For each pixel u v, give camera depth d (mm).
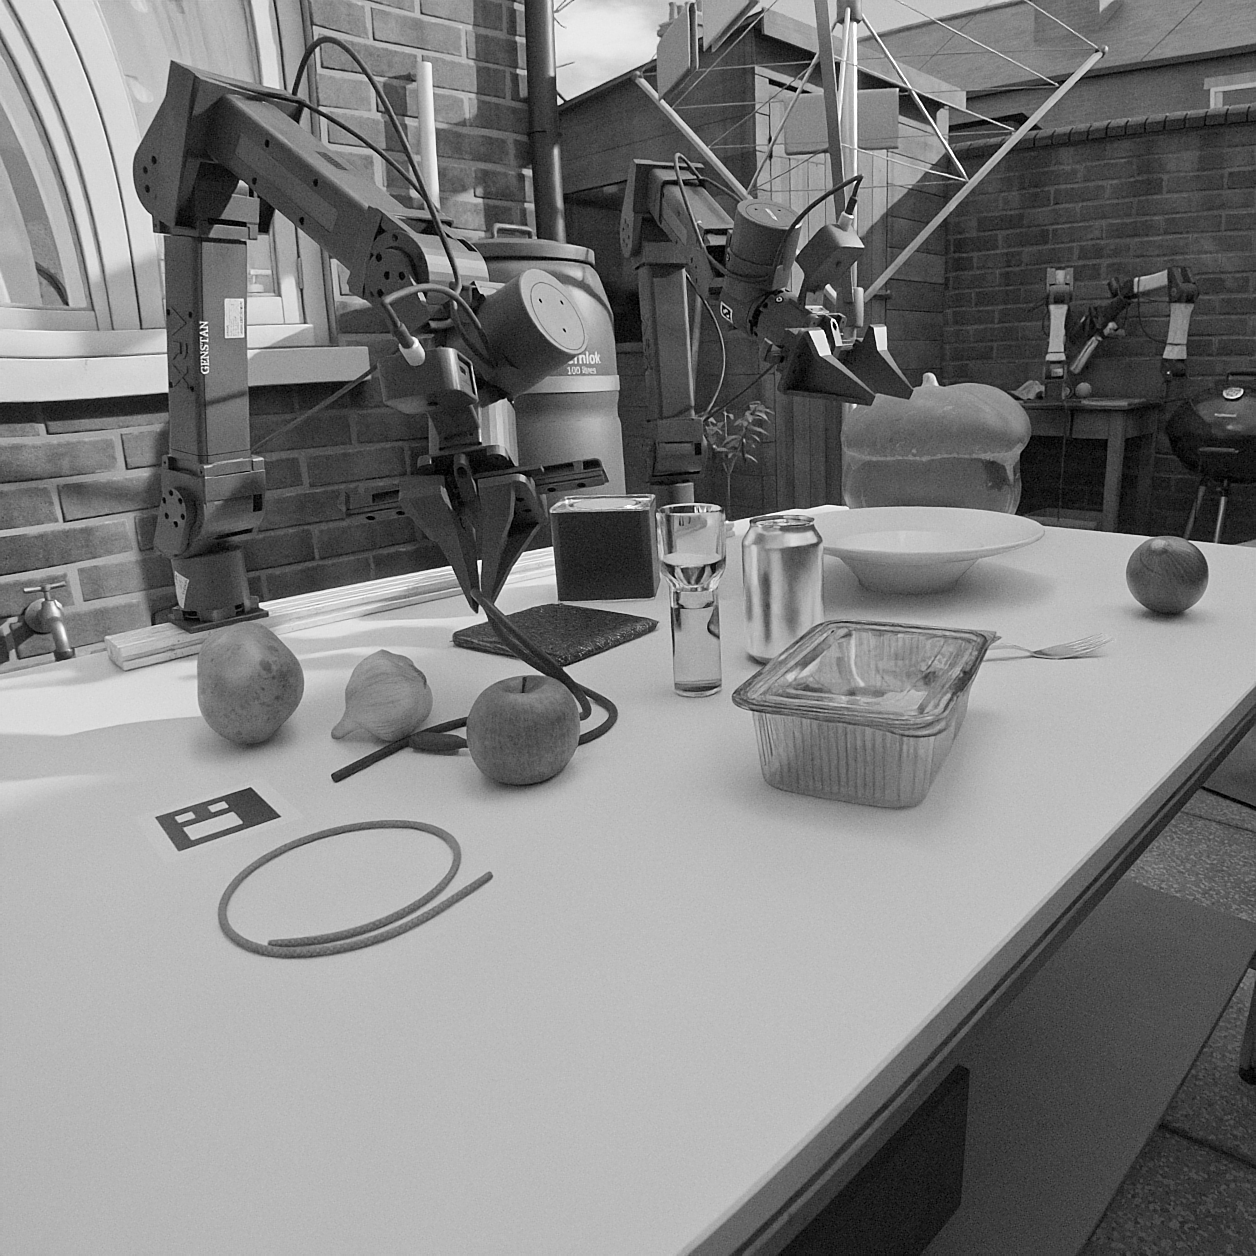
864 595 928
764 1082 300
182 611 786
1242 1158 1097
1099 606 869
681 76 2055
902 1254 725
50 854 443
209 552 782
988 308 3883
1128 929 1205
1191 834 1893
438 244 608
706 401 3316
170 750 573
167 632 773
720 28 1771
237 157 639
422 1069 306
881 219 3527
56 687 696
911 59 17832
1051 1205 799
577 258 1743
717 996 342
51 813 487
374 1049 315
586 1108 290
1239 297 3256
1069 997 1078
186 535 750
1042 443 3857
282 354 1695
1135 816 481
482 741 499
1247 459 2877
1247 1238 990
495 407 602
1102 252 3534
